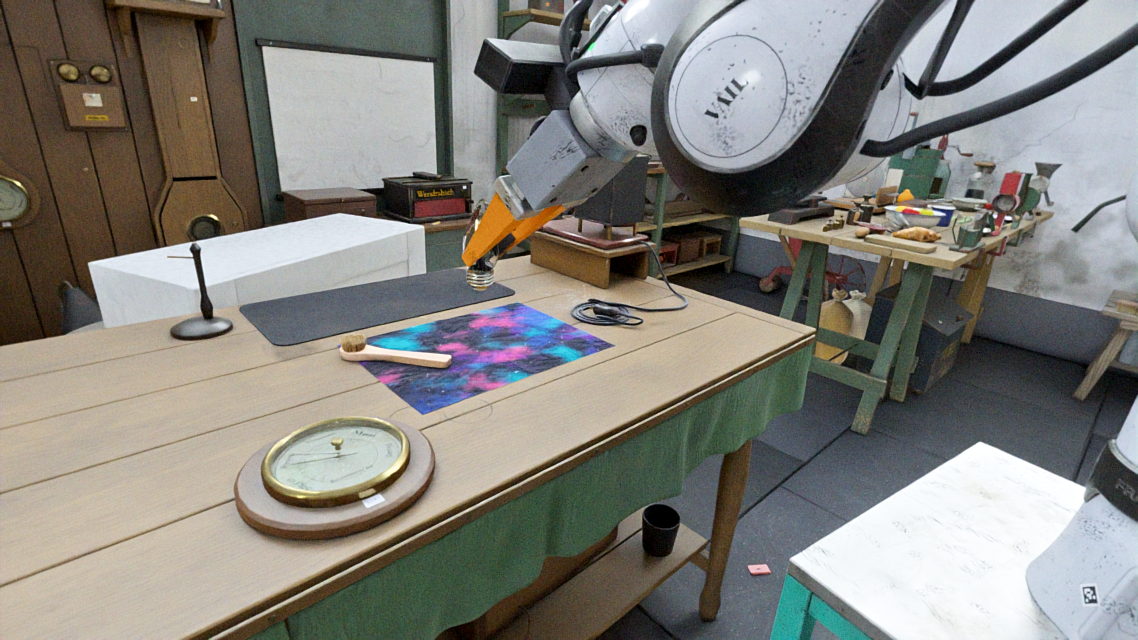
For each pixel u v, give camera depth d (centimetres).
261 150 227.1
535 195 42.4
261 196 227.8
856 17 21.1
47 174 188.9
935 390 259.9
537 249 142.2
